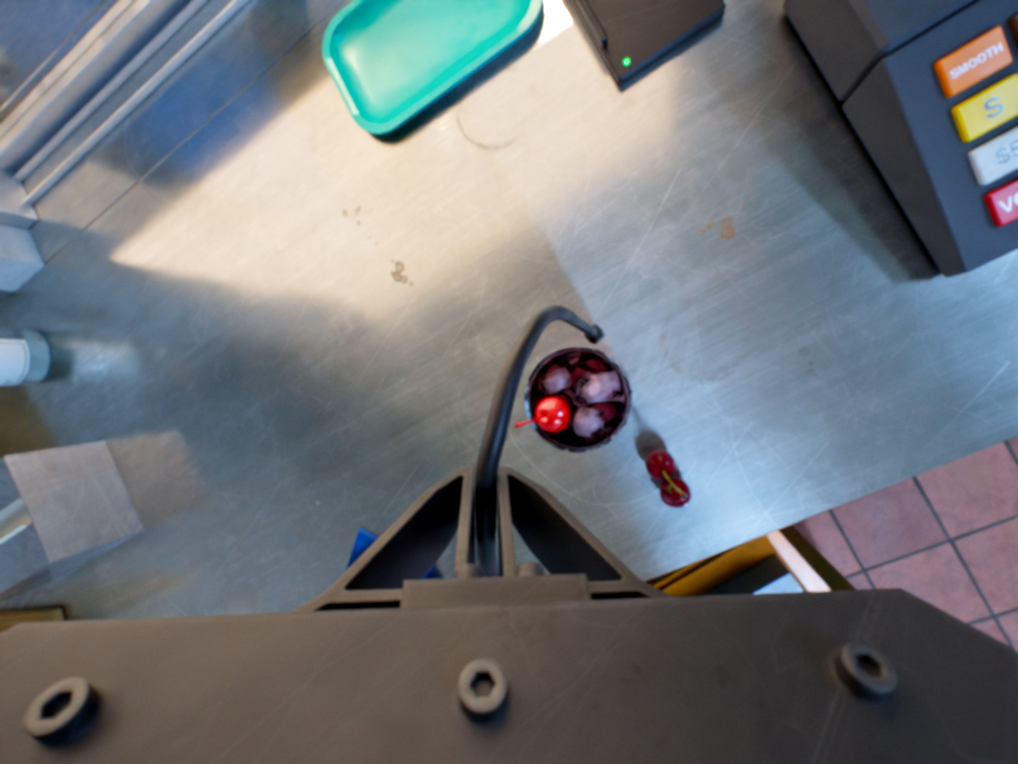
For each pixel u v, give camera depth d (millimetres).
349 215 472
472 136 435
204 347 527
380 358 472
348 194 471
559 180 418
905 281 357
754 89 375
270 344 505
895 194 348
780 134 372
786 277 377
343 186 472
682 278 397
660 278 401
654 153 396
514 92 423
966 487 1122
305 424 499
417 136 449
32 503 483
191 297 528
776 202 376
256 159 496
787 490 386
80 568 596
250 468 521
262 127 492
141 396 554
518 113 423
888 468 367
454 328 451
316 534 504
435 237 450
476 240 440
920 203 330
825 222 368
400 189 457
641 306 406
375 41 451
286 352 500
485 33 424
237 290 511
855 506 1184
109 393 567
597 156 408
